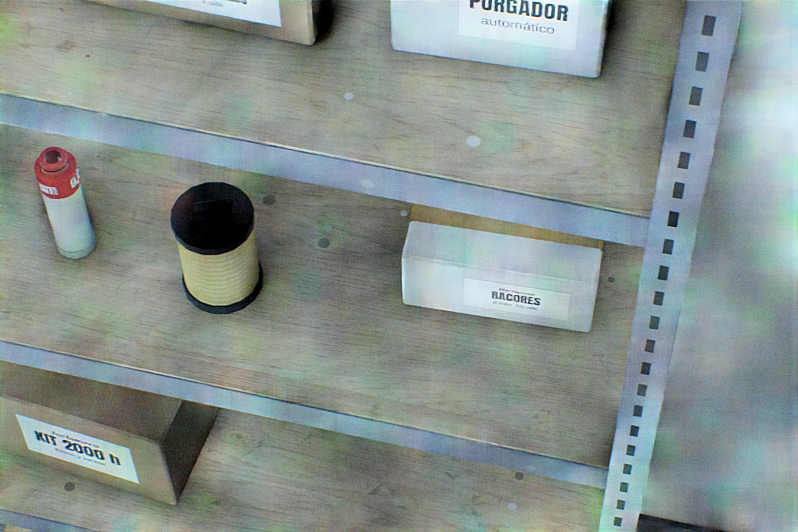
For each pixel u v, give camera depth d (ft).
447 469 7.601
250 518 7.482
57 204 6.247
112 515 7.494
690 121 4.497
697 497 8.802
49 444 7.426
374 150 5.002
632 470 5.970
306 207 6.626
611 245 6.522
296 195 6.656
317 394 6.190
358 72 5.157
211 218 6.122
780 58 6.212
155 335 6.326
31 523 7.555
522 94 5.107
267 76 5.151
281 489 7.555
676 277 5.042
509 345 6.292
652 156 4.983
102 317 6.369
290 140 5.023
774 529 8.875
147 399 7.190
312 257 6.503
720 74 4.335
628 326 6.331
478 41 5.094
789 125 6.476
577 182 4.935
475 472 7.592
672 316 5.199
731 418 8.149
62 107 5.107
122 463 7.337
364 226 6.577
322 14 5.231
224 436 7.696
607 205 4.892
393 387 6.203
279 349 6.291
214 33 5.242
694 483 8.700
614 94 5.105
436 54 5.173
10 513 7.523
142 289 6.433
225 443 7.677
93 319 6.365
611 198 4.905
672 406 8.187
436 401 6.171
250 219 6.119
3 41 5.232
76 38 5.236
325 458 7.634
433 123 5.052
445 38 5.110
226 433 7.704
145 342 6.311
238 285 6.288
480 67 5.163
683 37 4.264
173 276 6.463
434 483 7.565
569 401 6.167
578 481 6.135
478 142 5.014
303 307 6.386
